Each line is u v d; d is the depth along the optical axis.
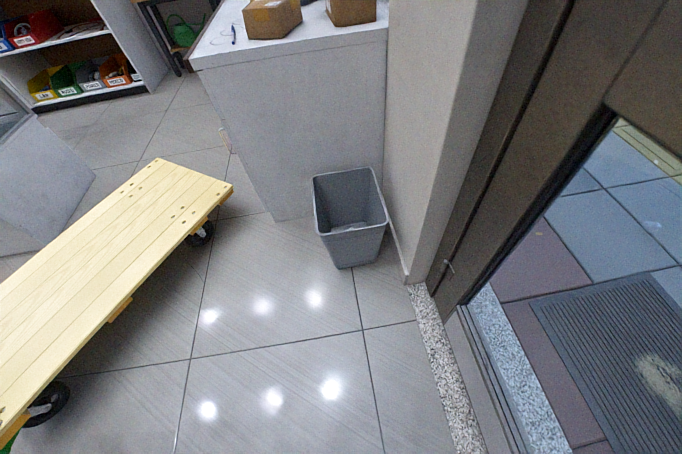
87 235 1.017
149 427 0.767
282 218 1.202
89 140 1.847
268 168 0.969
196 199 1.085
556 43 0.300
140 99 2.182
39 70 2.217
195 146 1.661
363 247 0.906
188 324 0.956
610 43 0.237
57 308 0.829
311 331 0.905
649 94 0.214
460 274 0.670
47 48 2.223
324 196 1.030
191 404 0.798
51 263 0.946
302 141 0.901
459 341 0.742
